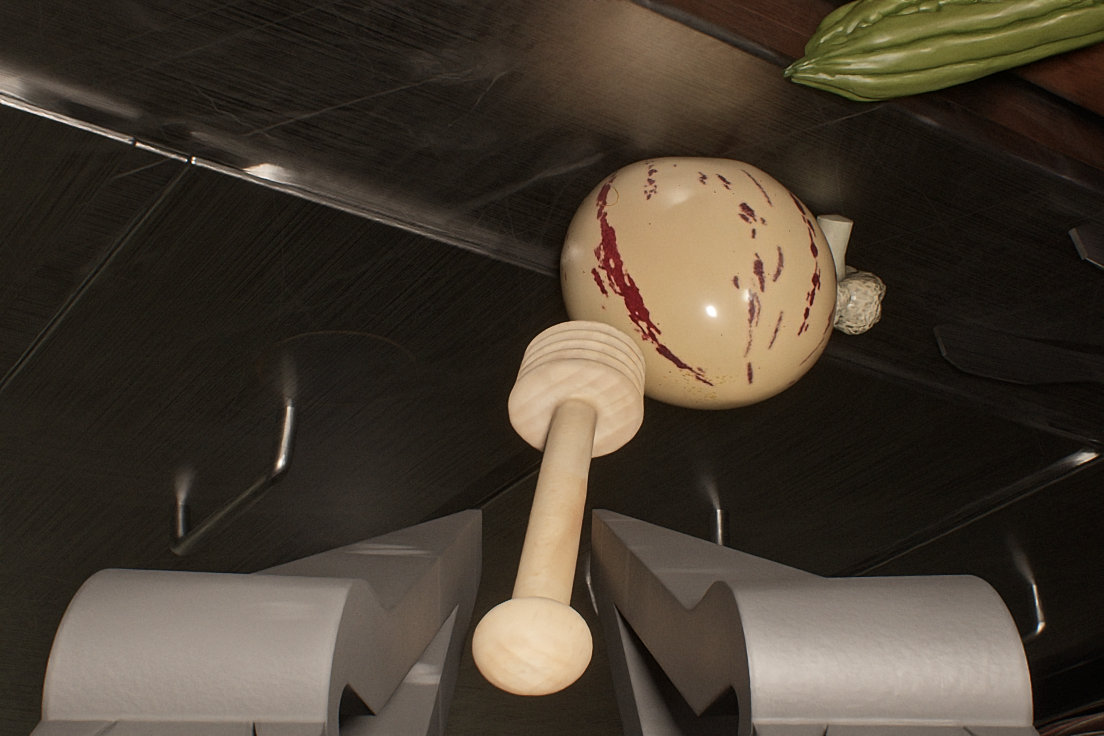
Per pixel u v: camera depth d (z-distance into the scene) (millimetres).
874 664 105
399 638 129
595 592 177
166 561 619
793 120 414
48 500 565
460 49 381
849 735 102
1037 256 479
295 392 508
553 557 171
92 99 388
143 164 412
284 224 428
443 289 461
